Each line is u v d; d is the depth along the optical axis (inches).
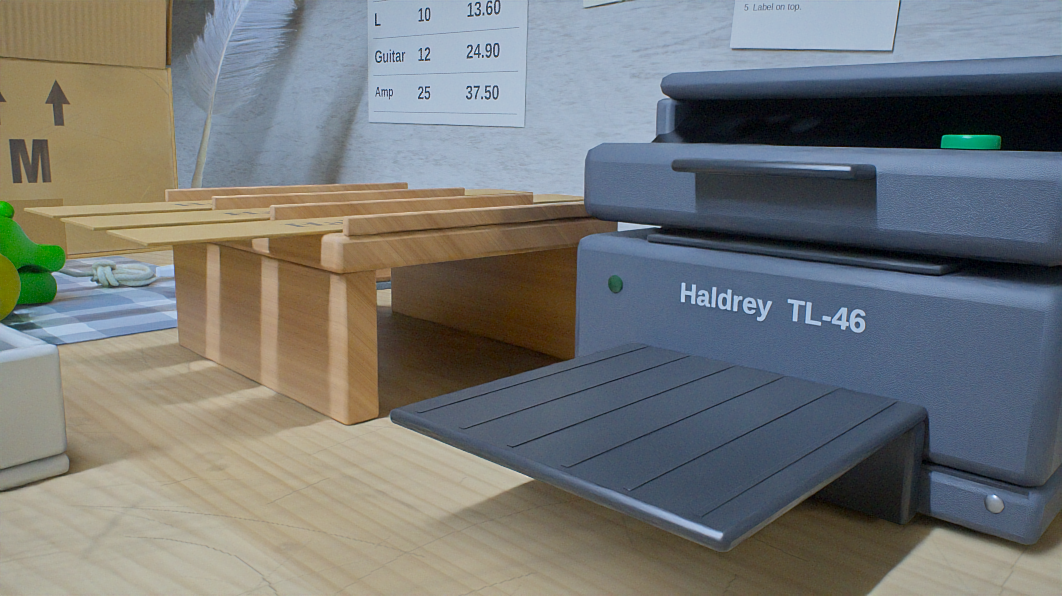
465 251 15.42
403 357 18.95
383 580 9.48
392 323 22.33
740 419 10.03
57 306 23.12
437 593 9.23
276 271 15.58
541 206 16.62
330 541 10.37
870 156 10.98
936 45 25.57
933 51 25.65
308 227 14.20
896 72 12.67
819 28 27.83
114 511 11.08
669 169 13.03
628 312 13.83
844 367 11.40
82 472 12.31
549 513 11.24
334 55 47.04
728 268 12.44
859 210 11.08
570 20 35.18
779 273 11.90
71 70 31.43
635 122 33.56
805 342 11.75
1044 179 9.58
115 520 10.82
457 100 40.45
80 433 13.88
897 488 10.63
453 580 9.51
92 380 16.82
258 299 16.26
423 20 41.42
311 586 9.33
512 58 37.62
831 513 11.39
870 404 10.69
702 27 30.97
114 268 26.04
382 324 22.19
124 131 33.17
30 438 11.74
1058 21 23.34
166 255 33.70
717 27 30.55
